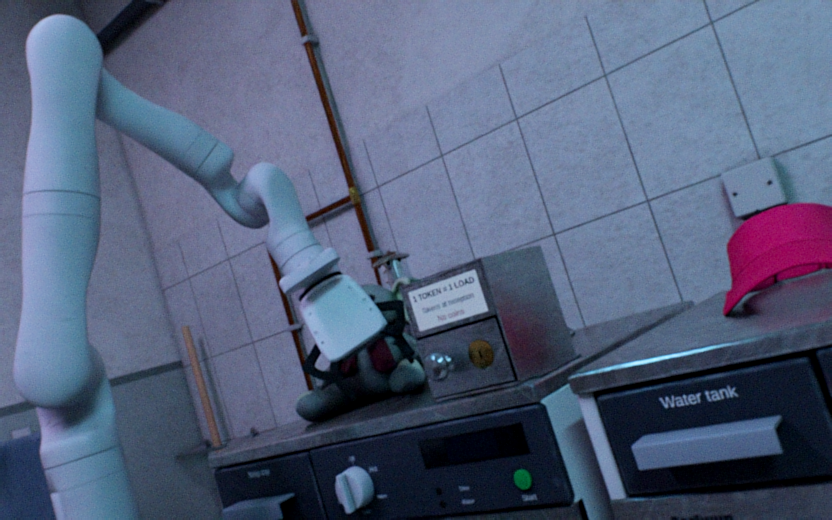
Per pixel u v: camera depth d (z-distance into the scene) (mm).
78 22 977
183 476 2184
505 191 1533
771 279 1047
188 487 2186
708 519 705
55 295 915
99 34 2258
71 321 916
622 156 1377
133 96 1061
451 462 876
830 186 1183
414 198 1677
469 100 1560
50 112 946
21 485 1528
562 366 868
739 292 849
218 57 2031
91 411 966
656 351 751
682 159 1313
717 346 678
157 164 2255
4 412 1870
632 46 1343
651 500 738
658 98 1326
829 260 786
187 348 2143
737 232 933
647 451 694
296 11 1787
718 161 1278
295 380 1989
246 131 2000
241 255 2062
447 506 889
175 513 2133
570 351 931
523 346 849
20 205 2052
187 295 2231
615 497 765
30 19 2241
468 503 869
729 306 856
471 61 1556
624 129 1369
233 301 2106
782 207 889
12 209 2032
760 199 1218
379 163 1727
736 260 930
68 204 936
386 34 1680
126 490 933
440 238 1647
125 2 2252
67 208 935
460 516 885
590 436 774
